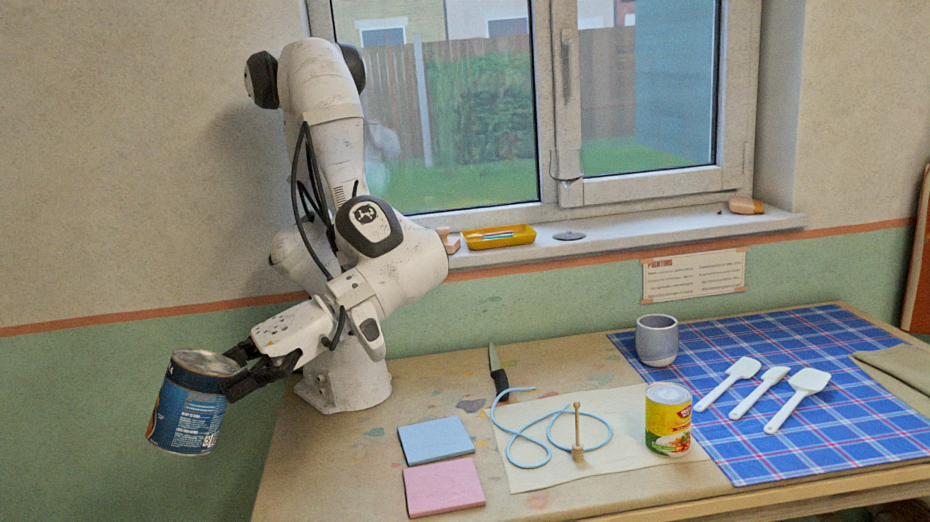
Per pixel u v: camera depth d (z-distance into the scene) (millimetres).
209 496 1612
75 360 1472
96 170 1365
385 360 1559
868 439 1109
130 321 1464
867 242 1655
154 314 1466
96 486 1565
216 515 1630
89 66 1308
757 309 1668
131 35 1302
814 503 1107
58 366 1471
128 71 1320
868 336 1468
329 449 1217
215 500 1617
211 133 1374
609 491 1039
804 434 1137
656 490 1032
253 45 1337
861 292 1694
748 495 1034
